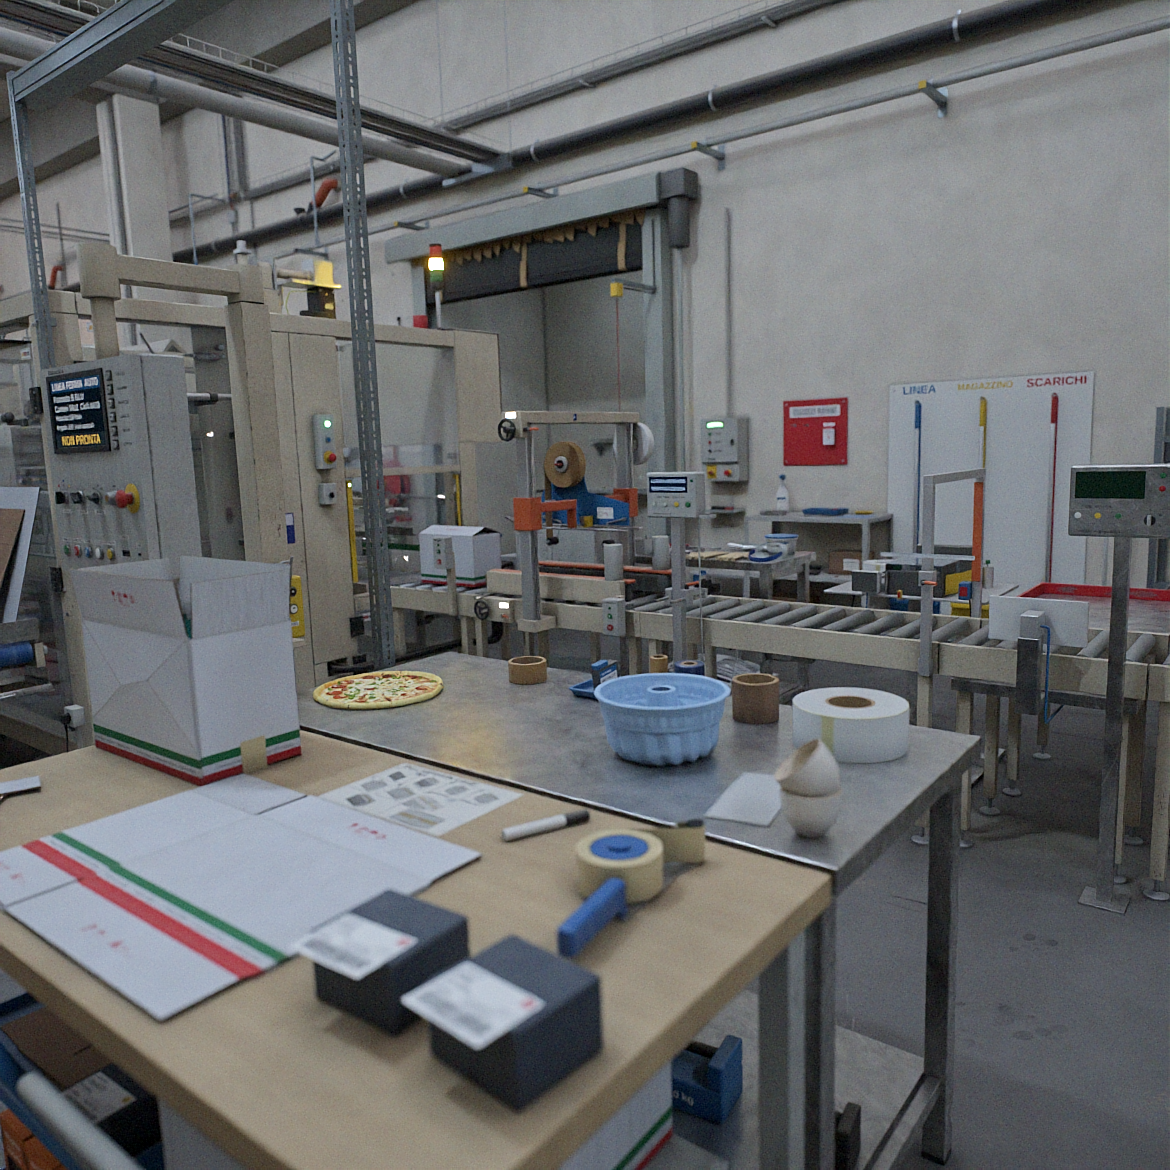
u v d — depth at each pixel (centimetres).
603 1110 80.7
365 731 184.8
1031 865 301.6
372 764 165.1
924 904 278.9
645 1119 121.2
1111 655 265.5
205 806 145.8
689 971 97.2
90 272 201.7
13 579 374.7
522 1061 76.8
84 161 1192.1
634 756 158.6
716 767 157.8
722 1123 166.6
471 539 457.6
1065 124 513.4
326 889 116.6
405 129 673.3
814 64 578.5
